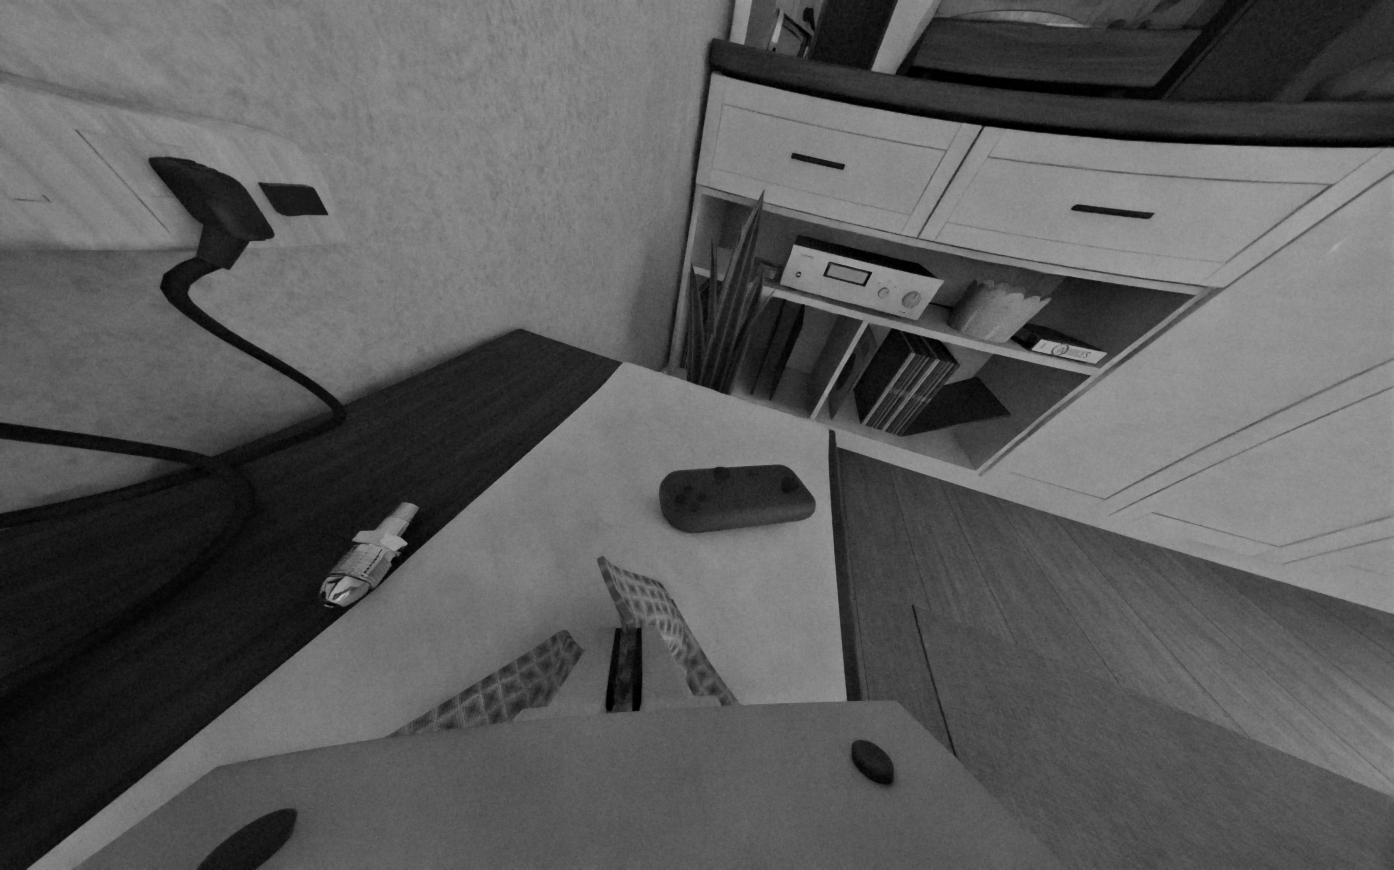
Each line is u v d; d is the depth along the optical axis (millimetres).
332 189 263
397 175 296
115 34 192
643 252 801
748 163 887
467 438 290
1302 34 745
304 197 227
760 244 1358
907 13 978
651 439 334
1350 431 929
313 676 164
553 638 177
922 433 1375
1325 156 708
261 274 244
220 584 186
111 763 144
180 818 50
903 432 1312
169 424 232
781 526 281
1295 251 774
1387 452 940
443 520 230
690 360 926
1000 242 846
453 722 156
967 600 939
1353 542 1068
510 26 355
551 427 321
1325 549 1094
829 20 832
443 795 50
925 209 844
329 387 296
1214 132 694
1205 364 903
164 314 218
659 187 774
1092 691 820
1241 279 806
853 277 1000
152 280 212
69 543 192
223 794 52
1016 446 1127
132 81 196
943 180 810
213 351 237
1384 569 1099
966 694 751
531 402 343
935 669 776
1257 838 697
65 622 170
